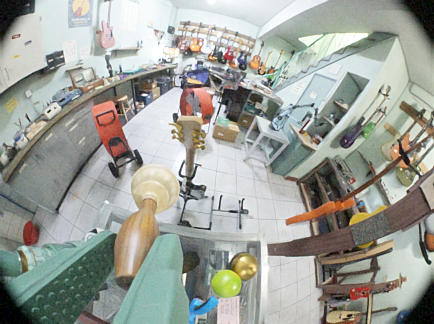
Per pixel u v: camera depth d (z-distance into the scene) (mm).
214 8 1452
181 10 1584
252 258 220
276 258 947
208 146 1826
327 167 1505
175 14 1658
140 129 1651
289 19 720
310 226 1280
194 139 306
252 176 1674
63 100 450
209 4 1267
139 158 1139
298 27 1092
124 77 1185
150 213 66
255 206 1353
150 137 1602
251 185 1557
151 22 1234
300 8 423
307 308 445
